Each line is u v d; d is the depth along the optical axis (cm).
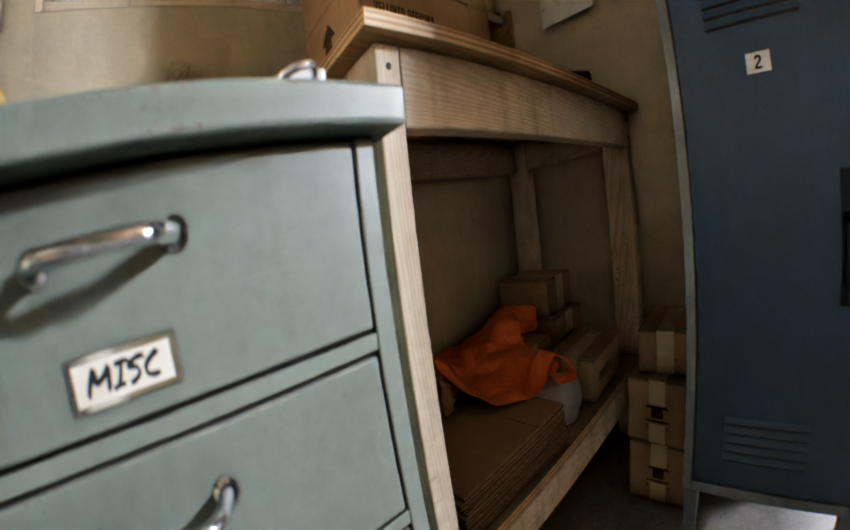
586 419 81.3
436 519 46.1
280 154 23.6
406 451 31.6
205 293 19.6
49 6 34.2
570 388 90.7
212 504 18.8
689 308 60.8
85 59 41.6
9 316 9.7
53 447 11.2
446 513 47.4
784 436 49.2
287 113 21.3
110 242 12.4
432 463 45.9
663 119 98.9
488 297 131.4
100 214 14.2
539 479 65.4
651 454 83.3
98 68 44.0
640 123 104.3
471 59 52.1
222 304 20.4
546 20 118.4
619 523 80.3
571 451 73.6
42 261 9.6
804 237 44.6
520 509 60.1
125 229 13.1
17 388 9.8
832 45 36.5
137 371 15.7
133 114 13.9
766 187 48.2
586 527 82.1
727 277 55.0
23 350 10.3
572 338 104.0
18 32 30.2
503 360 91.7
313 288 25.6
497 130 56.9
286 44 76.8
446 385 77.6
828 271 42.2
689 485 63.8
